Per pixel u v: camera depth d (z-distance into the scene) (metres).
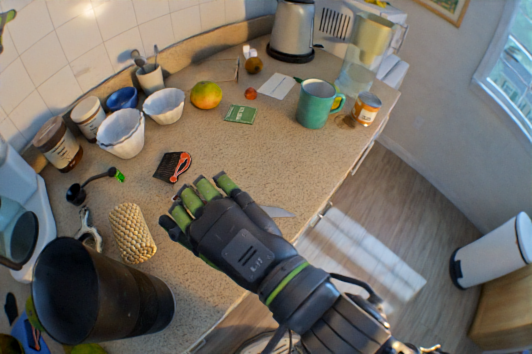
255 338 0.866
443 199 1.468
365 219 1.365
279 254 0.191
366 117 0.493
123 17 0.383
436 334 0.906
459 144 1.162
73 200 0.346
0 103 0.223
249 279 0.185
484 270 0.833
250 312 1.057
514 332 0.409
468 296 1.010
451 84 0.970
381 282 1.140
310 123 0.479
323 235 1.304
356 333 0.128
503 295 0.701
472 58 0.732
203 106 0.493
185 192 0.237
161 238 0.351
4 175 0.237
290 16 0.538
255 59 0.571
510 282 0.694
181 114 0.506
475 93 0.854
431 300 1.044
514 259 0.592
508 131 0.754
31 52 0.236
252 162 0.441
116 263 0.188
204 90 0.470
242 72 0.621
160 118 0.453
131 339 0.254
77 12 0.273
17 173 0.269
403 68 0.839
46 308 0.119
